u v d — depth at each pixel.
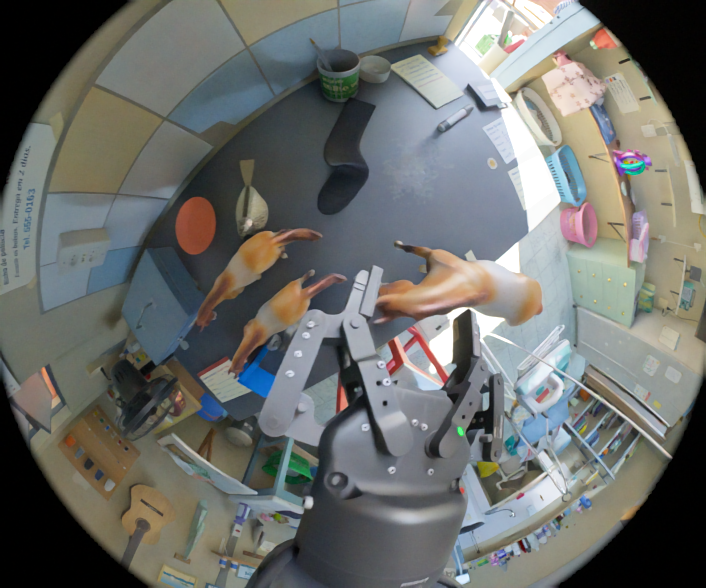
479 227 0.363
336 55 0.208
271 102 0.286
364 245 0.370
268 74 0.205
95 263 0.178
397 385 0.087
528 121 0.815
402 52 0.255
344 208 0.354
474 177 0.338
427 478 0.063
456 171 0.336
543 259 1.268
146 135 0.141
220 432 1.332
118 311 0.398
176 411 0.563
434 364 0.926
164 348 0.328
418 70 0.266
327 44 0.190
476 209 0.354
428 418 0.080
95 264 0.179
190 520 0.444
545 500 0.834
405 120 0.310
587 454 0.858
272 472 1.310
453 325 0.143
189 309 0.321
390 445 0.063
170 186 0.282
